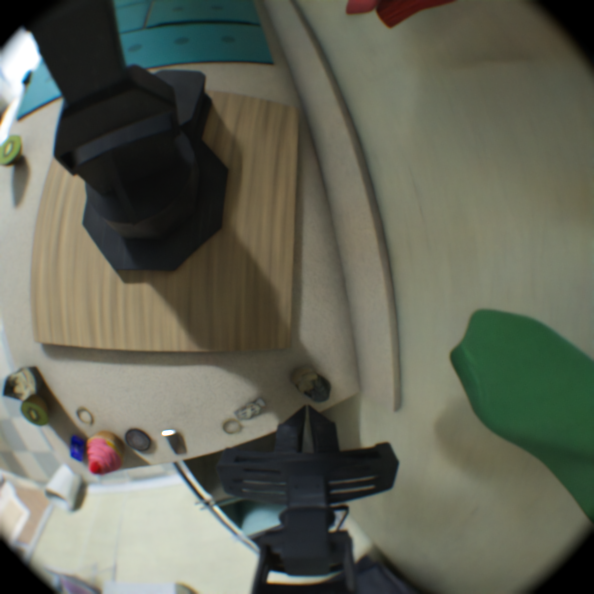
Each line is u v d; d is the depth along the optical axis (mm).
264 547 72
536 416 65
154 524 615
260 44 269
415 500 284
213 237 268
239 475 133
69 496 490
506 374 93
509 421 82
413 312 260
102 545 343
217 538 602
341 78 231
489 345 108
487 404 102
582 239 63
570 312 81
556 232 84
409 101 164
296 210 325
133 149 117
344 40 185
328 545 70
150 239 229
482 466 160
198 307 265
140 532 533
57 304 182
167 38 193
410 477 299
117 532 474
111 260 209
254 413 312
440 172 172
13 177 123
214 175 254
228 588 331
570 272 78
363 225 283
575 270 74
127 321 228
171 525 637
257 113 277
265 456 148
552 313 98
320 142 310
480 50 66
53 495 430
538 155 77
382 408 363
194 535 601
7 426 450
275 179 296
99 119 72
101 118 73
